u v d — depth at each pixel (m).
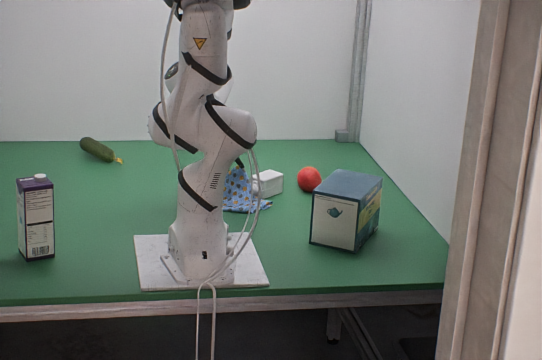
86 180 2.842
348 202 2.415
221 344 3.548
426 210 2.704
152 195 2.758
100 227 2.521
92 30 3.069
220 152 2.200
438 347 1.121
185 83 2.123
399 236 2.577
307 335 3.648
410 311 3.879
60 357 3.401
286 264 2.371
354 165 3.108
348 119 3.331
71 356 3.412
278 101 3.274
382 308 3.891
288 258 2.405
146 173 2.928
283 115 3.295
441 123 2.583
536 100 0.886
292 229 2.581
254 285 2.242
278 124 3.303
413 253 2.477
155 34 3.112
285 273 2.323
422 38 2.716
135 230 2.516
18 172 2.873
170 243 2.335
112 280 2.235
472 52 2.374
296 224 2.615
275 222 2.620
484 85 0.955
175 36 3.127
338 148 3.266
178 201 2.283
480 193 0.989
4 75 3.064
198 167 2.241
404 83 2.870
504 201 0.941
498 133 0.952
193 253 2.222
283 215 2.671
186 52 2.114
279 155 3.161
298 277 2.306
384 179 2.998
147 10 3.081
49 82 3.100
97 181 2.839
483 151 0.973
